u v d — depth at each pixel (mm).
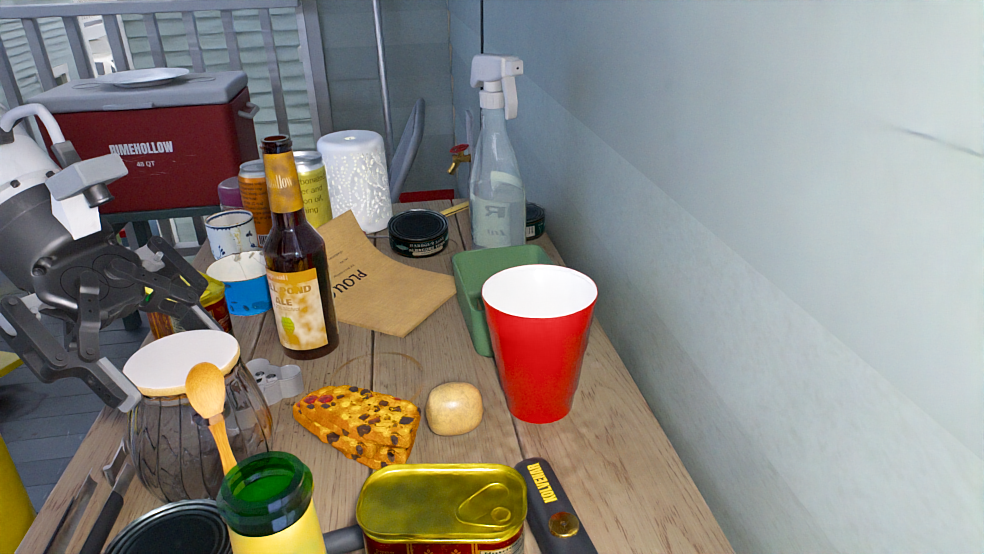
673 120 546
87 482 525
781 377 419
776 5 384
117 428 601
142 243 2435
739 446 489
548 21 952
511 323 531
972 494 283
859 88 318
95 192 452
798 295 384
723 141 466
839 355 365
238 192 962
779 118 400
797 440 403
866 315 330
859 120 333
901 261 307
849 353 357
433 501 402
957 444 290
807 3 356
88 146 1979
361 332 741
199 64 2328
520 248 797
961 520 288
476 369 669
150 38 2269
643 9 580
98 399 1915
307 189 816
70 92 1968
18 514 1059
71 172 434
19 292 2555
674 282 572
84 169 436
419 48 2475
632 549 464
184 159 2040
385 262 876
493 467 427
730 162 457
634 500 505
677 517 489
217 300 657
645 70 603
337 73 2462
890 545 330
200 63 2327
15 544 1060
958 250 276
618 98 673
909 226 302
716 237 498
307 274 650
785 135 394
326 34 2400
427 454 558
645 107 604
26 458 1696
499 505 396
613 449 557
